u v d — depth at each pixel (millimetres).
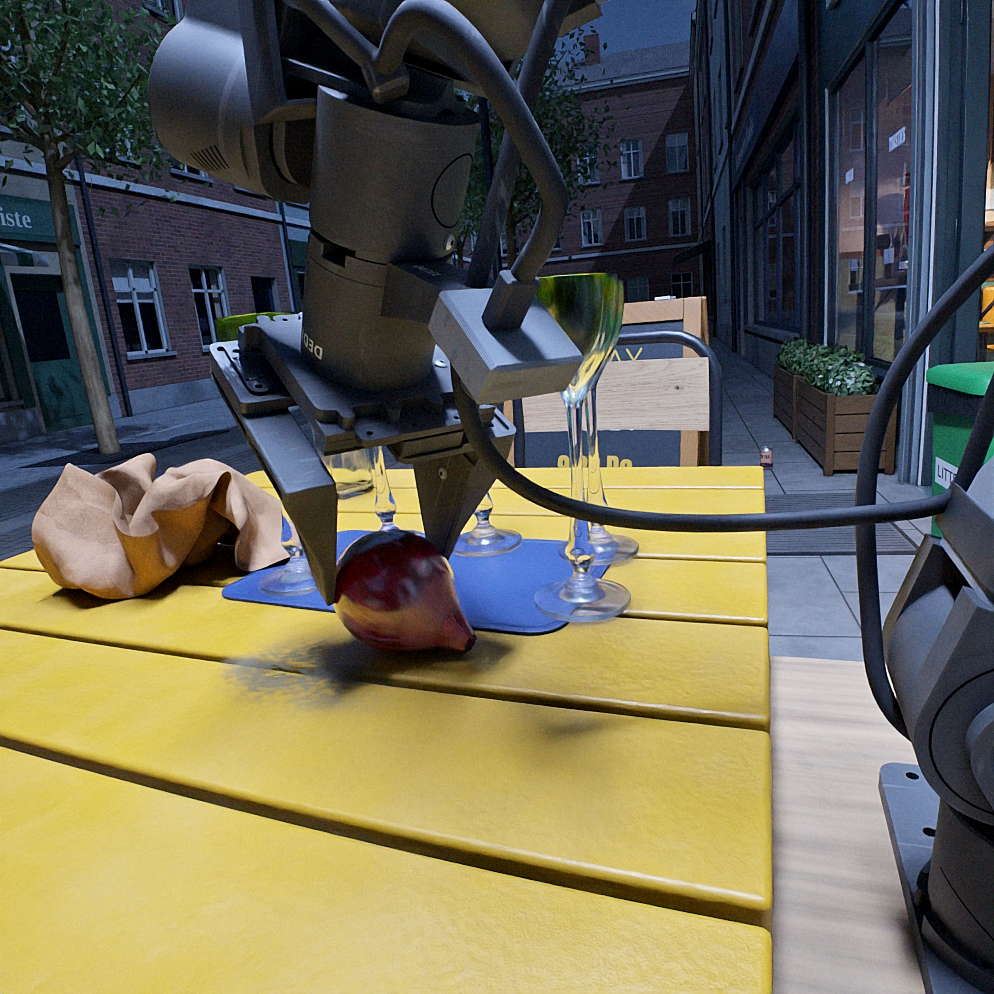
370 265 236
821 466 3481
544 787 219
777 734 382
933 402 1661
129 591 427
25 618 410
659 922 165
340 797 223
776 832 309
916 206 2752
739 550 414
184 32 232
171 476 470
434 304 212
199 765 247
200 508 425
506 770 230
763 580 367
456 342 199
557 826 201
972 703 188
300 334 291
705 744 233
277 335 286
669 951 156
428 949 163
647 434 1568
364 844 201
